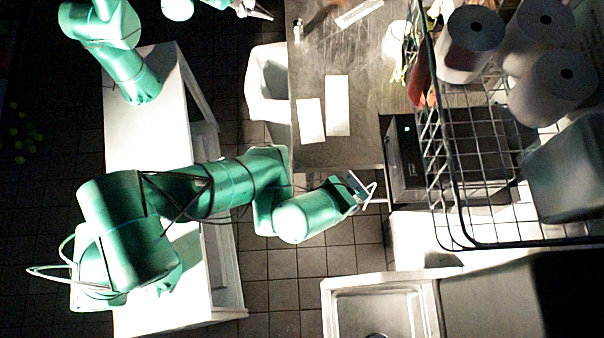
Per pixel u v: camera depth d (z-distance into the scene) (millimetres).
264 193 919
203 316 1259
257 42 2577
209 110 2111
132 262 590
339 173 2271
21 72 2531
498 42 522
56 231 2185
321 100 1409
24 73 2528
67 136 2376
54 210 2225
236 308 1714
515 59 566
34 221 2207
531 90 520
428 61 471
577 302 376
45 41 2609
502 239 860
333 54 1472
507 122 810
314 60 1465
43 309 2051
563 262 390
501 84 826
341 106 1400
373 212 2193
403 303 1340
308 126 1376
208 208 726
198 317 1258
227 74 2501
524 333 415
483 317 513
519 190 780
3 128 2402
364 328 1316
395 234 1913
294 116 1390
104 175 610
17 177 2295
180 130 1477
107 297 791
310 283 2072
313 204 883
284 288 2066
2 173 2304
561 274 385
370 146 1348
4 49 2425
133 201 616
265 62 1771
